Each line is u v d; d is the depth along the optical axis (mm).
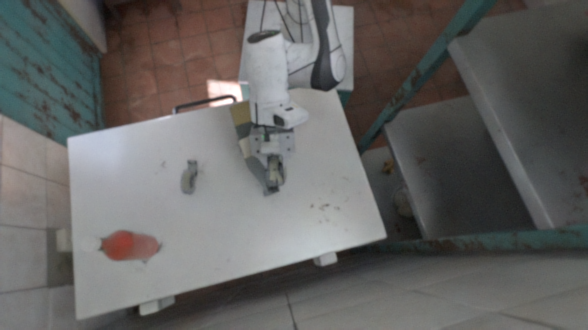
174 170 899
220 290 1597
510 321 271
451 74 2015
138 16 2134
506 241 542
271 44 560
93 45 1919
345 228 853
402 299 445
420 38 2100
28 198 1045
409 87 728
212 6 2167
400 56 2053
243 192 881
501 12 2176
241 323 582
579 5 577
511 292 349
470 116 924
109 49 2048
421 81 695
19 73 1242
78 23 1780
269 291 984
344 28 1180
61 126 1448
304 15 954
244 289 1297
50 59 1482
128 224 850
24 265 962
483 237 598
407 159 880
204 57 2037
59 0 1619
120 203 868
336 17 1196
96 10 2030
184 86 1967
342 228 853
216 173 898
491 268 491
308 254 830
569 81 525
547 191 466
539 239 474
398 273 677
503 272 447
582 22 564
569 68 533
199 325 686
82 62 1807
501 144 505
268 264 821
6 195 958
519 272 424
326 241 841
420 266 693
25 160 1073
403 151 887
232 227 850
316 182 892
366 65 2032
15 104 1184
